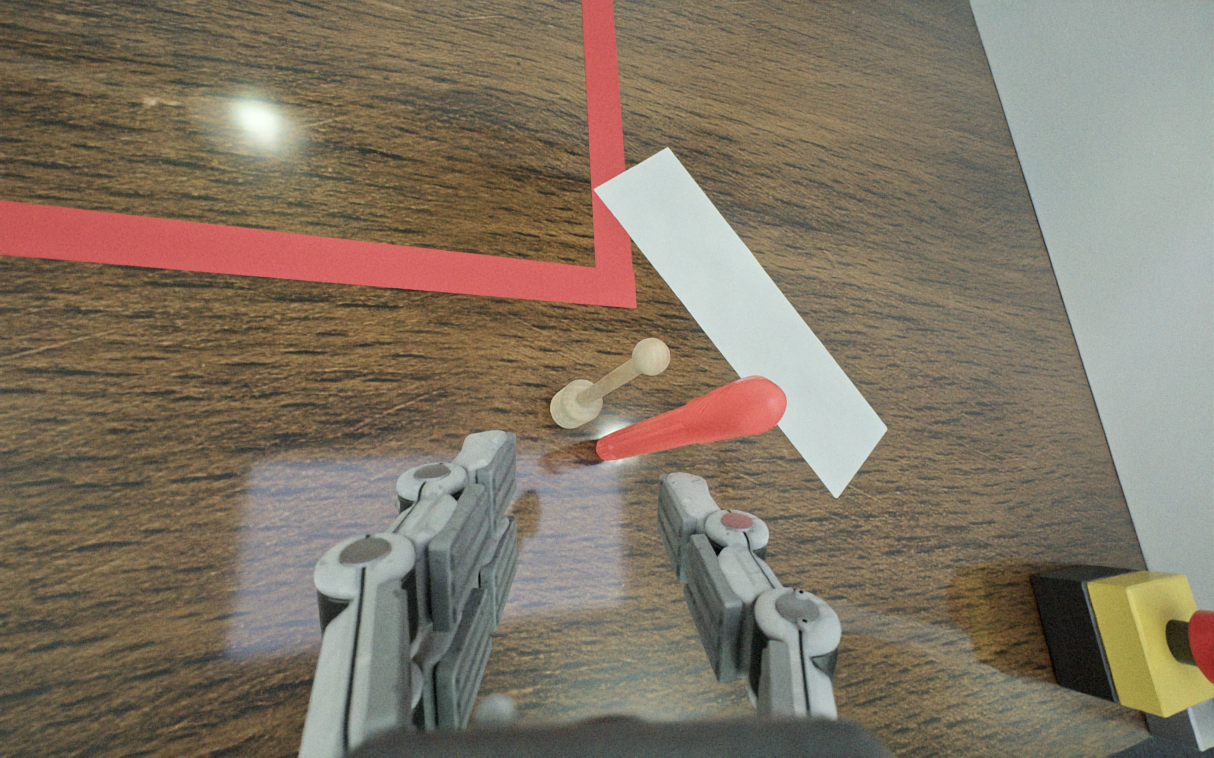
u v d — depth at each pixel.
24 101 0.206
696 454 0.275
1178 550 0.377
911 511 0.321
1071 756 0.314
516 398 0.247
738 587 0.097
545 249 0.275
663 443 0.184
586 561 0.239
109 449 0.187
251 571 0.192
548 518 0.238
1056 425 0.400
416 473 0.110
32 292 0.191
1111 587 0.302
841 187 0.382
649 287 0.294
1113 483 0.406
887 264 0.377
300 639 0.192
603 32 0.334
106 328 0.196
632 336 0.281
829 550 0.290
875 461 0.321
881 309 0.361
